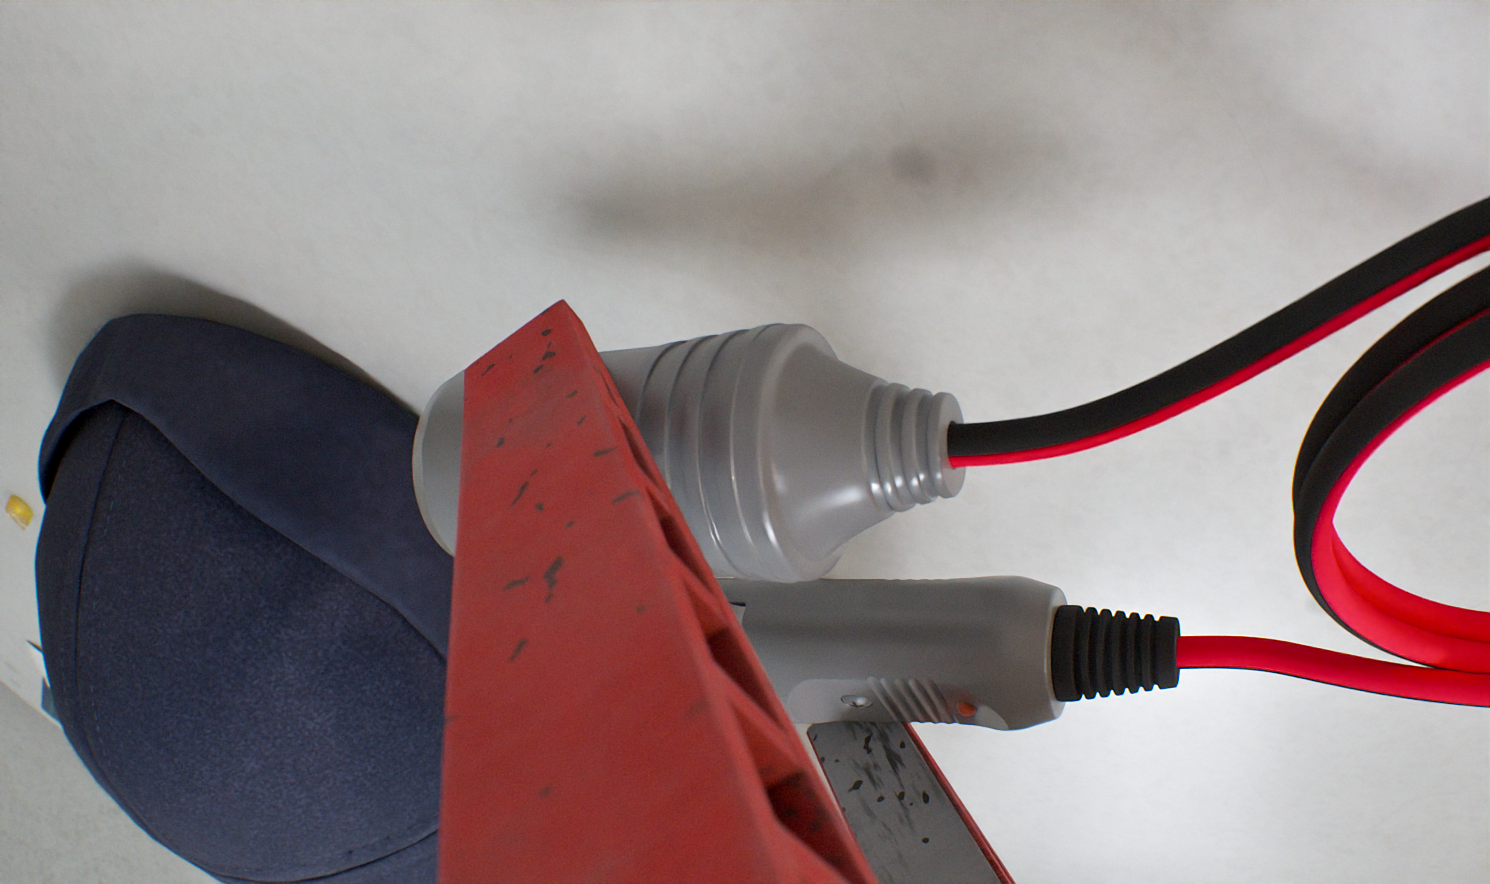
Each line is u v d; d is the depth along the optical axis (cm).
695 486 10.7
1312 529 10.4
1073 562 23.0
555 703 6.5
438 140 20.4
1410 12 12.6
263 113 21.3
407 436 26.5
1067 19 14.8
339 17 18.9
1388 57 13.3
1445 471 17.9
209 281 26.1
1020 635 13.9
